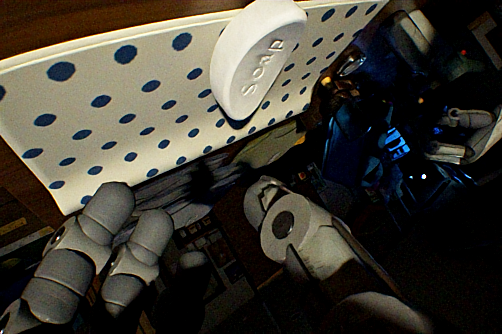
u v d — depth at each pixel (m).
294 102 0.403
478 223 3.247
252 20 0.167
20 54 0.113
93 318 0.082
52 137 0.179
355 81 0.560
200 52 0.191
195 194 0.423
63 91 0.149
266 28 0.164
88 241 0.082
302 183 3.446
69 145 0.200
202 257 0.116
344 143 0.665
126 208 0.092
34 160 0.189
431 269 2.996
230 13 0.172
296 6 0.165
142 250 0.101
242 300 5.875
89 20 0.121
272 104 0.371
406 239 4.204
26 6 0.096
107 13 0.123
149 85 0.193
